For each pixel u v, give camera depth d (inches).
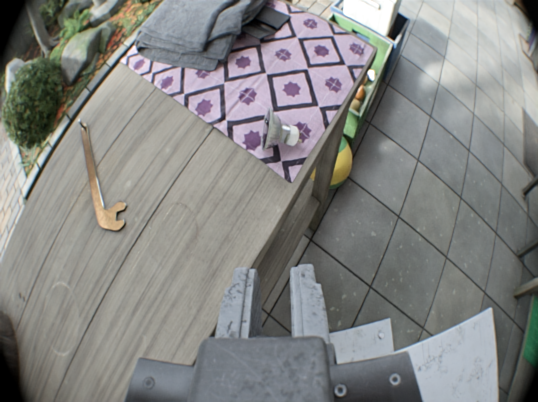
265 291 31.95
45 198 14.86
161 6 19.02
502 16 76.49
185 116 16.34
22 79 42.97
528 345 27.94
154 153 15.50
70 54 55.17
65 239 13.72
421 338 37.15
